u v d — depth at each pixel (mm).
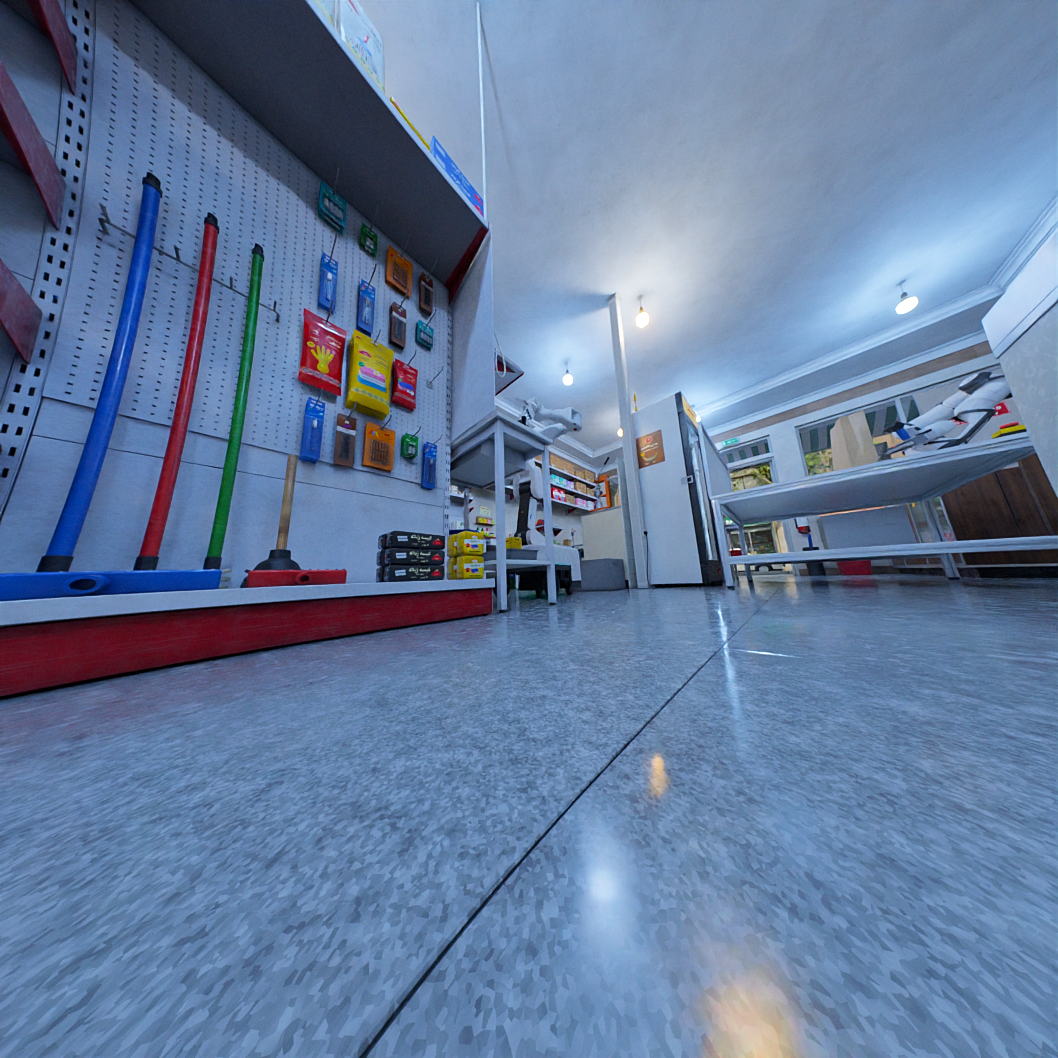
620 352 3125
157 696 387
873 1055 84
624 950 99
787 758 188
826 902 112
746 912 108
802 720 233
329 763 205
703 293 3318
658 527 2774
